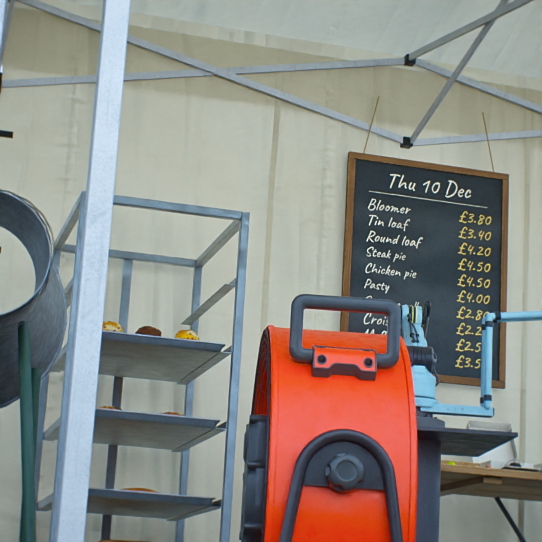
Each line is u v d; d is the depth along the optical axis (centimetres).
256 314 505.4
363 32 528.2
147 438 448.3
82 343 182.6
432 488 385.0
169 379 473.6
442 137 535.6
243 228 431.0
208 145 513.4
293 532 223.6
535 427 522.4
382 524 227.6
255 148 518.1
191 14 519.0
